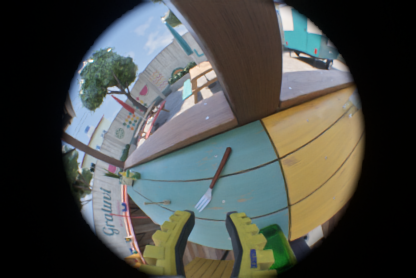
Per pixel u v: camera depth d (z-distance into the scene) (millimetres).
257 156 175
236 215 53
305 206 53
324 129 81
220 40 54
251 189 148
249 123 222
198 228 139
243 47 61
